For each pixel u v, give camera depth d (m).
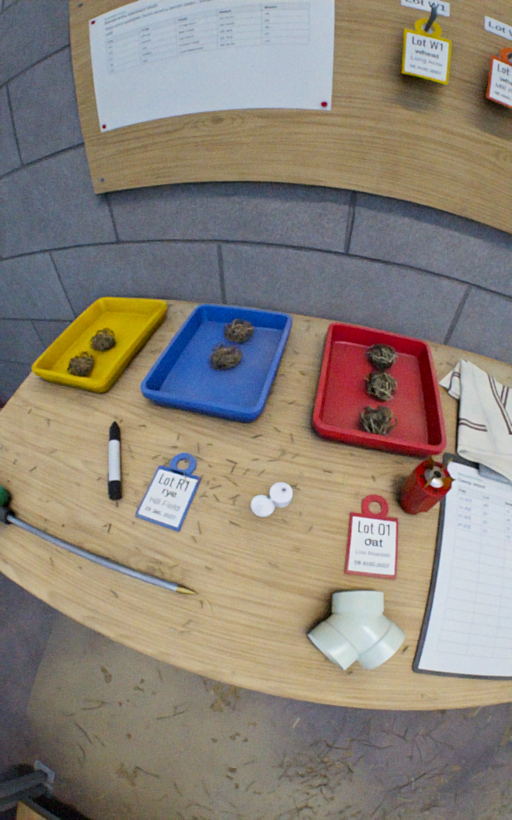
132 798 0.514
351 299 0.599
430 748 0.633
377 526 0.374
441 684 0.247
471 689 0.235
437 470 0.333
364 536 0.366
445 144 0.301
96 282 0.709
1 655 0.801
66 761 0.568
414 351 0.562
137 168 0.442
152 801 0.519
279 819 0.495
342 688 0.259
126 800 0.502
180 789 0.572
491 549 0.340
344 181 0.405
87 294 0.748
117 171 0.449
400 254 0.493
